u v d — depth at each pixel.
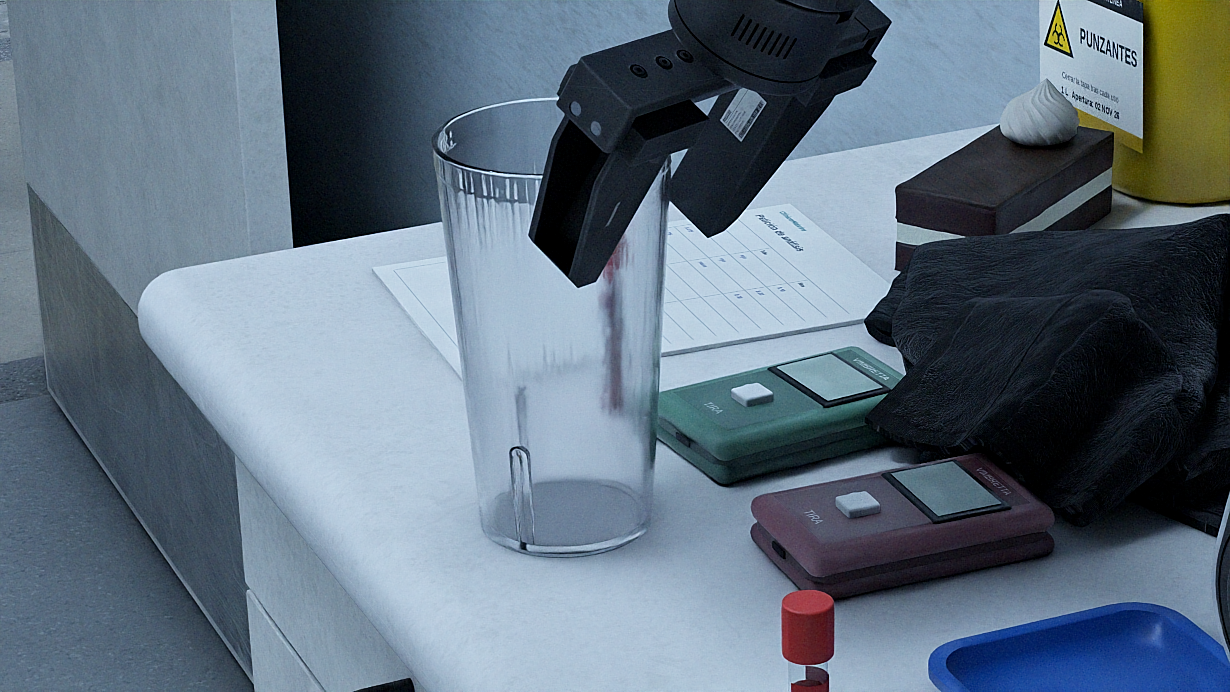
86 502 3.292
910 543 1.107
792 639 0.928
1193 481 1.160
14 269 3.941
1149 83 1.447
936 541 1.111
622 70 1.002
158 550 3.180
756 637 1.082
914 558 1.111
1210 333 1.246
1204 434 1.199
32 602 3.079
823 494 1.141
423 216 2.989
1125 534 1.149
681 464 1.216
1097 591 1.107
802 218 1.463
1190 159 1.457
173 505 3.058
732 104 1.099
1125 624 1.067
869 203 1.486
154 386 3.040
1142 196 1.476
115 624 3.031
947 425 1.195
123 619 3.040
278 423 1.271
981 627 1.084
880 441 1.224
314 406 1.279
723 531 1.160
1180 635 1.054
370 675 1.323
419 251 1.442
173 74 2.753
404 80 2.967
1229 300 1.279
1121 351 1.177
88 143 3.122
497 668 1.070
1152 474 1.154
